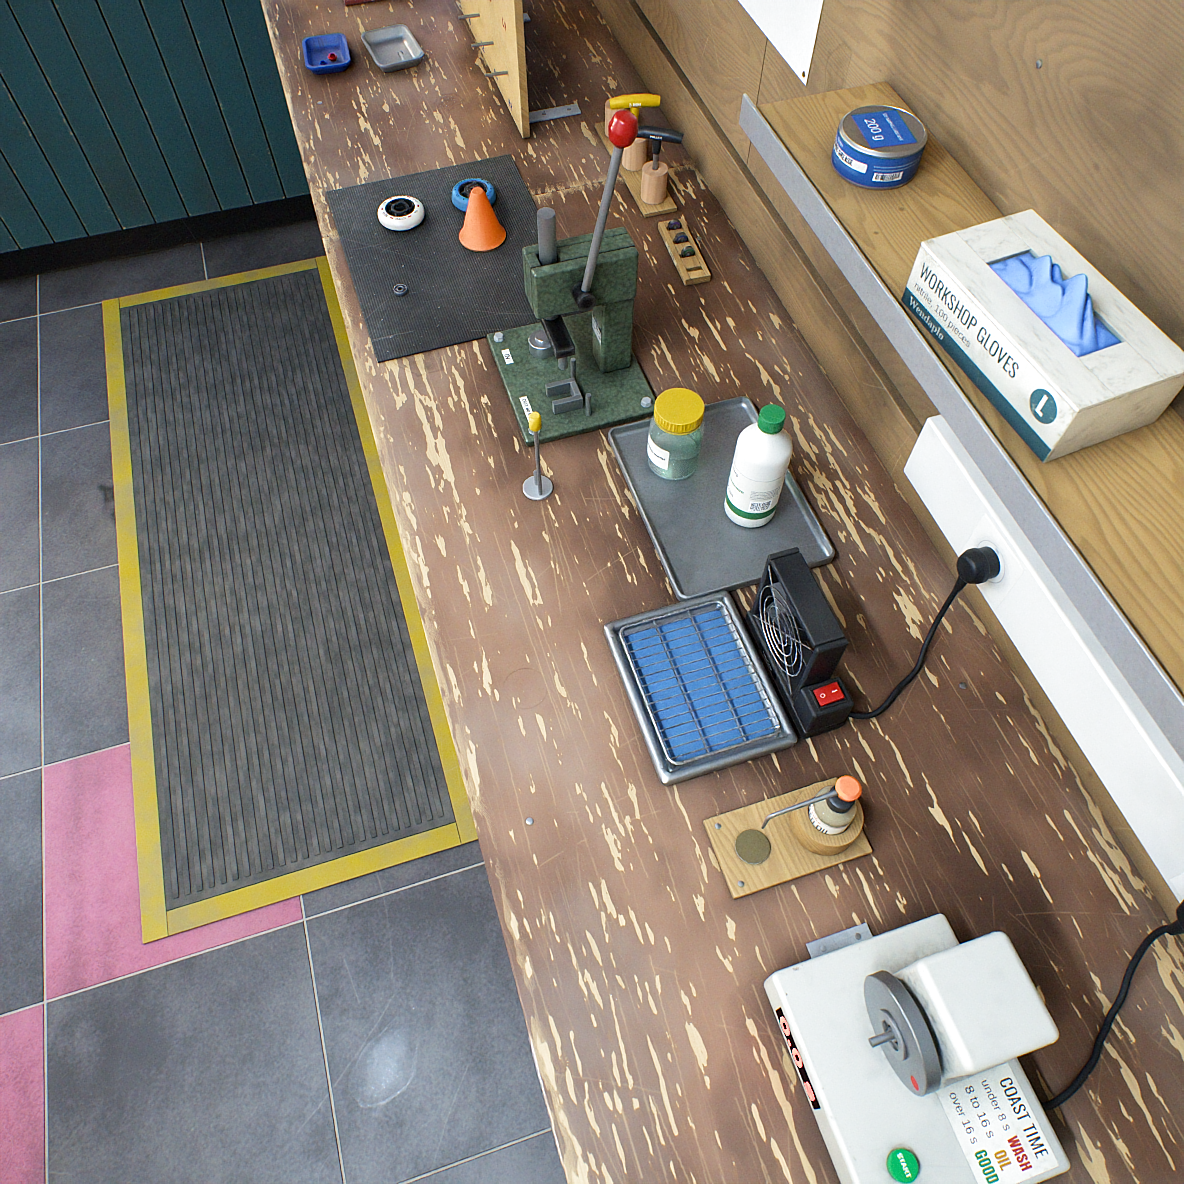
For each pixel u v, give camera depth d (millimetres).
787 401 1357
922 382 826
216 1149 1632
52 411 2550
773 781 1051
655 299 1472
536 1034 914
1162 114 727
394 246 1535
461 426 1332
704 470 1285
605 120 1670
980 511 1023
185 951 1807
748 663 1126
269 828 1930
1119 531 724
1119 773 914
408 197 1566
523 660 1133
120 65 2434
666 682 1111
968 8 900
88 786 1984
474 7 1796
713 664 1106
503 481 1279
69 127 2520
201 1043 1721
